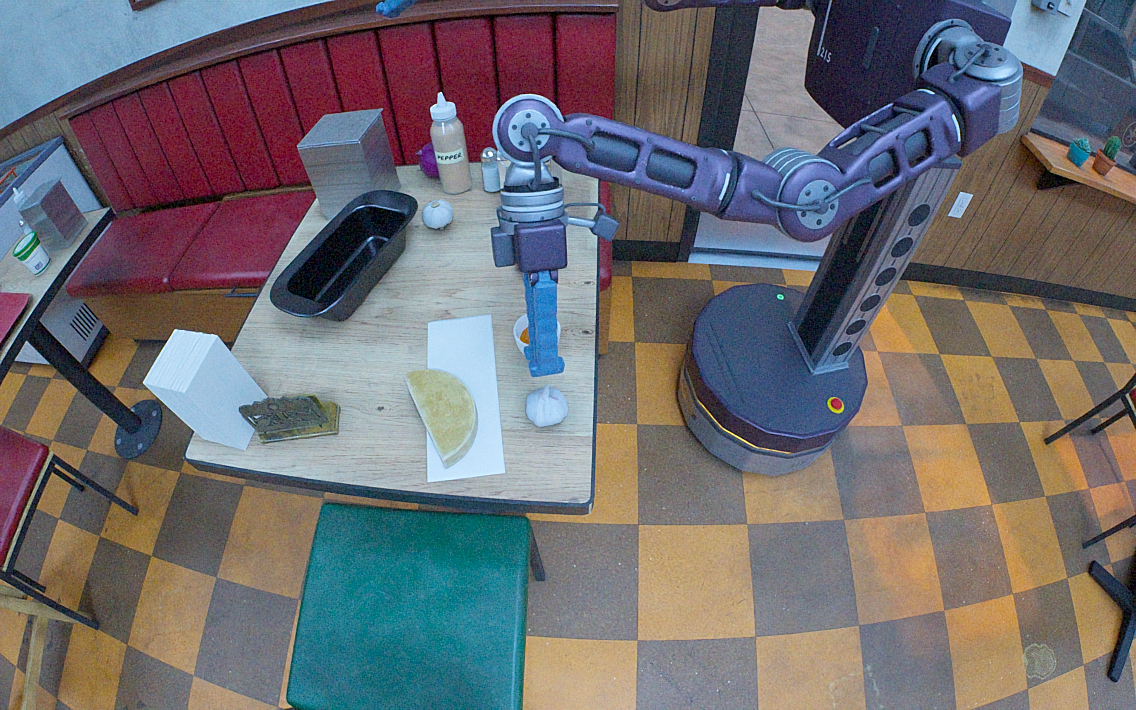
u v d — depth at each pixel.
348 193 0.836
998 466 1.273
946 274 1.734
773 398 1.187
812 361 1.227
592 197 0.889
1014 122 0.424
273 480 0.586
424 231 0.848
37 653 0.772
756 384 1.214
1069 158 1.086
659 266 1.845
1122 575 0.943
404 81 1.219
